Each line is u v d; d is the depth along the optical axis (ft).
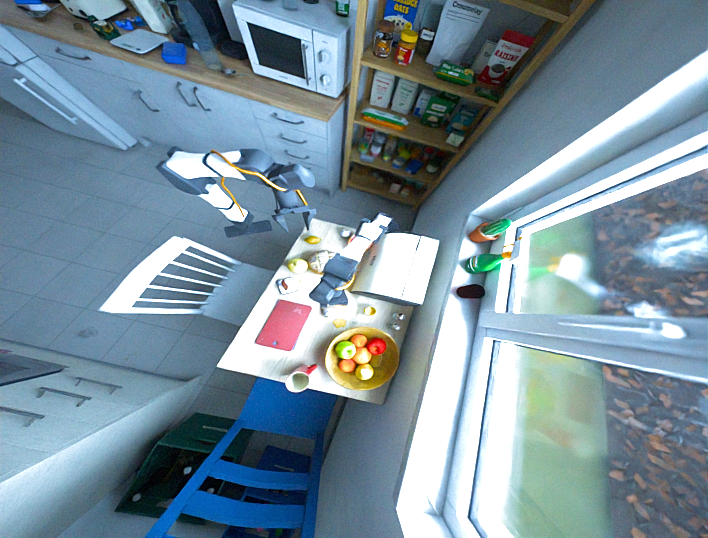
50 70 4.080
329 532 2.439
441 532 1.504
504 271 2.167
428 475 1.714
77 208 5.099
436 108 3.865
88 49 3.343
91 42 3.256
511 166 2.313
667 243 1.157
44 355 3.559
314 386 2.474
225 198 2.201
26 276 4.436
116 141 5.463
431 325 2.387
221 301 3.492
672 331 0.859
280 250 5.478
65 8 3.446
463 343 2.152
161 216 5.336
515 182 2.103
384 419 2.425
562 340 1.390
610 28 1.791
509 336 1.789
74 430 2.293
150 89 3.943
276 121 3.939
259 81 3.503
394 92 4.179
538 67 2.840
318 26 2.805
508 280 2.135
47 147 5.553
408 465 1.718
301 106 3.435
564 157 1.725
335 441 3.795
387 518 1.643
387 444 2.125
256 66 3.385
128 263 4.824
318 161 4.752
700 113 1.247
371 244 3.057
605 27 1.862
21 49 3.713
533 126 2.258
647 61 1.310
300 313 2.724
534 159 1.967
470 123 3.928
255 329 2.600
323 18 2.901
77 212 5.065
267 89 3.462
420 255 2.660
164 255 2.421
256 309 2.686
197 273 4.967
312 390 3.227
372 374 2.407
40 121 5.318
